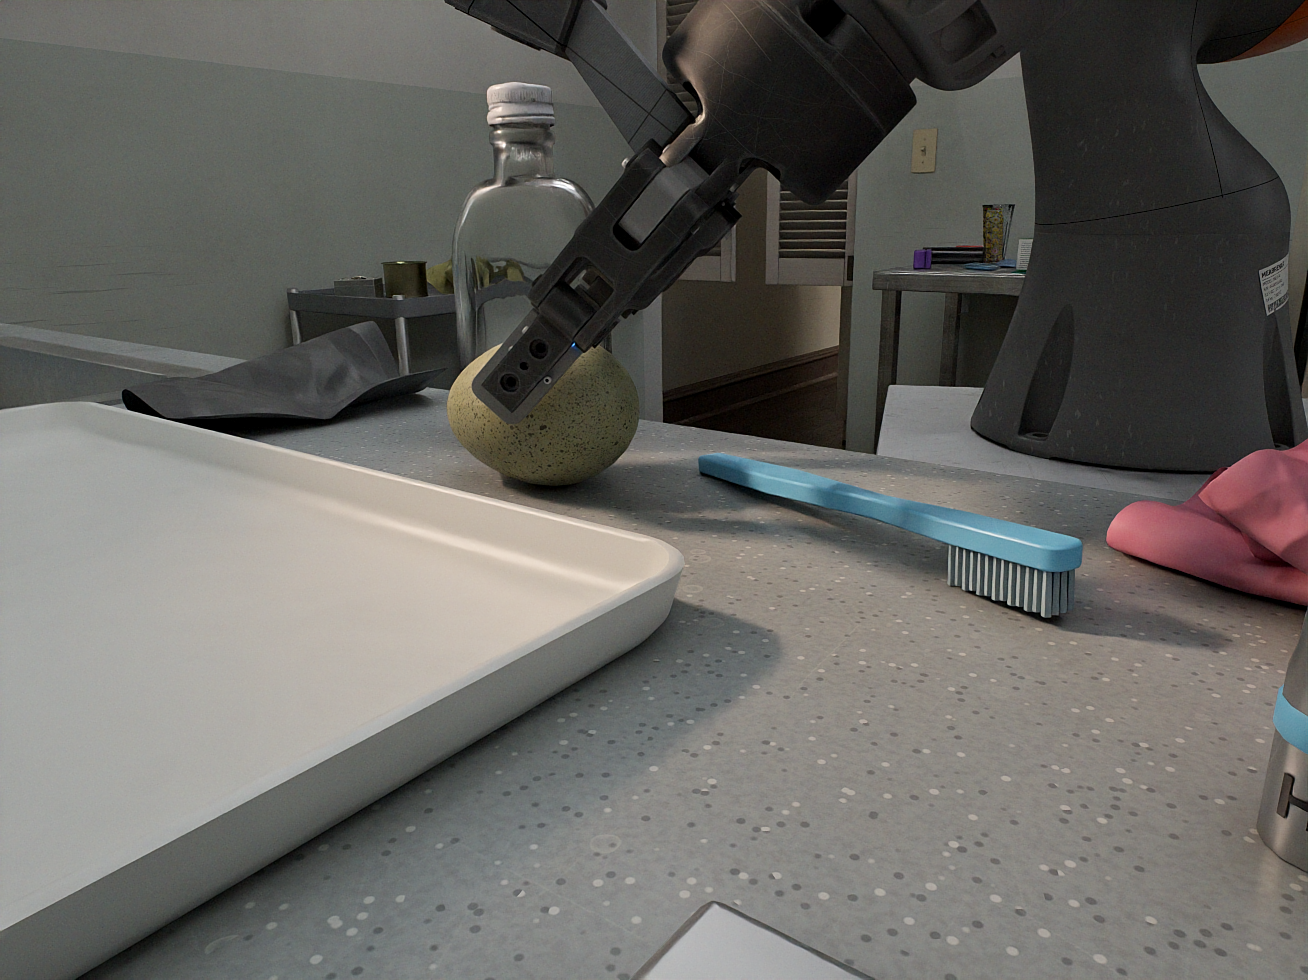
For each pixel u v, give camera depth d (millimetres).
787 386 5327
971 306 2613
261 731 187
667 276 309
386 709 195
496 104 394
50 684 208
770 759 182
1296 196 2116
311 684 206
